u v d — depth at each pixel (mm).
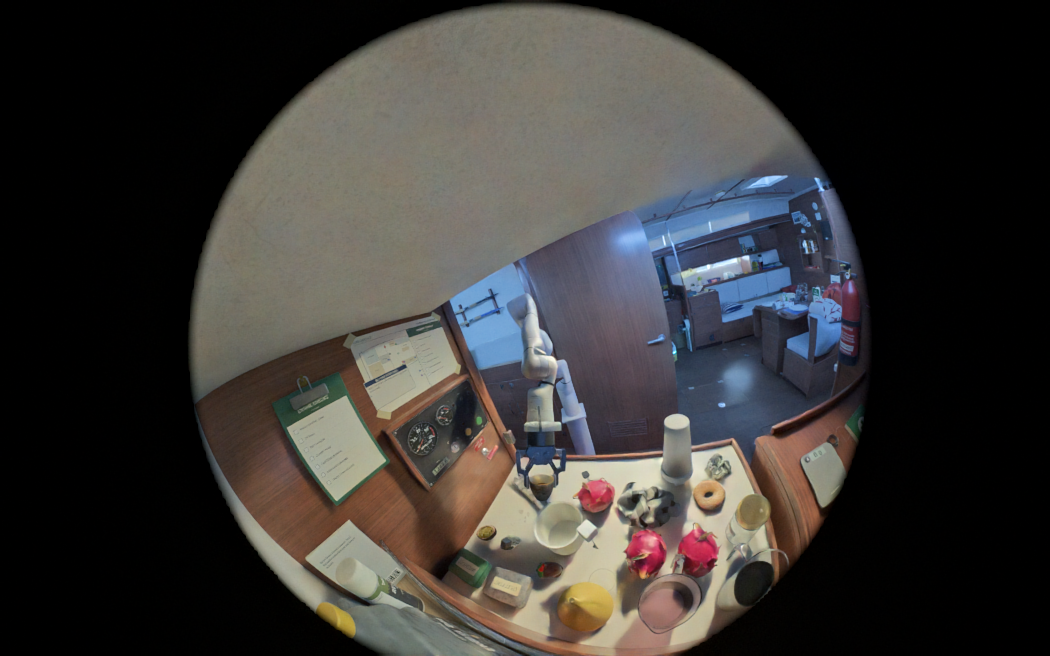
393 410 413
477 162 108
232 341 68
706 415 1342
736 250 2098
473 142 87
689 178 191
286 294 109
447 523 423
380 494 312
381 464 331
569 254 1151
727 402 1316
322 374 284
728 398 1347
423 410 453
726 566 121
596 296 1172
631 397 1285
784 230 1323
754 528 123
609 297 1141
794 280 1477
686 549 190
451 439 503
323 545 129
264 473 110
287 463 165
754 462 278
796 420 211
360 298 234
